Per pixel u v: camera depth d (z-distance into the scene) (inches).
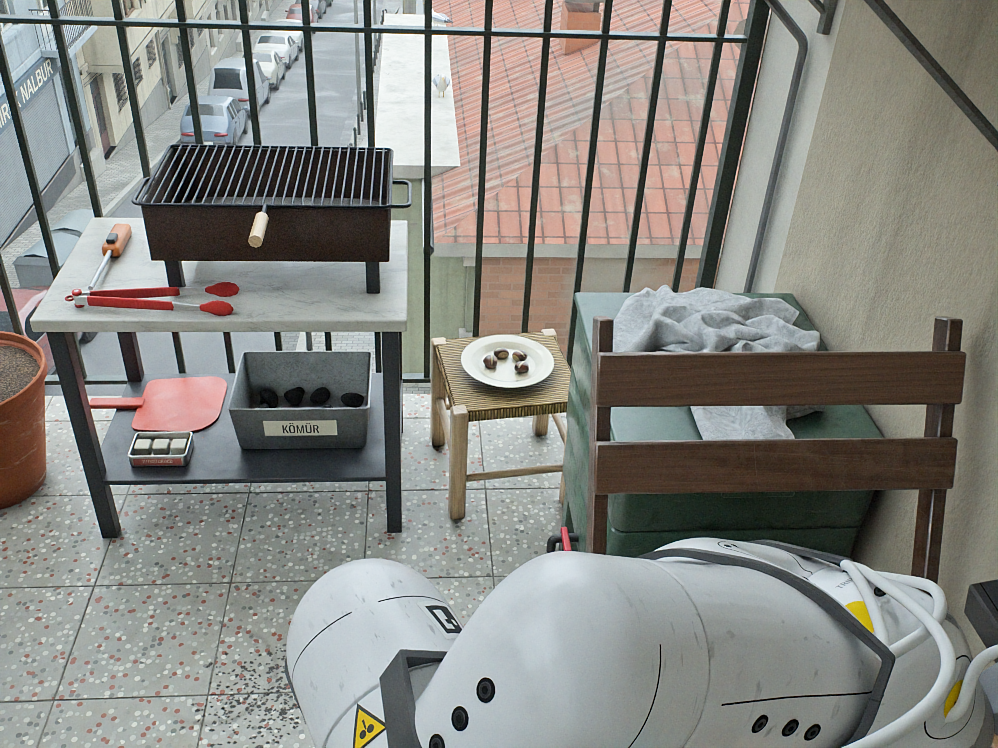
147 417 76.70
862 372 41.69
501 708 12.53
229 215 61.63
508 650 12.71
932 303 47.74
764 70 70.43
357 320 63.60
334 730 15.04
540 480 82.06
